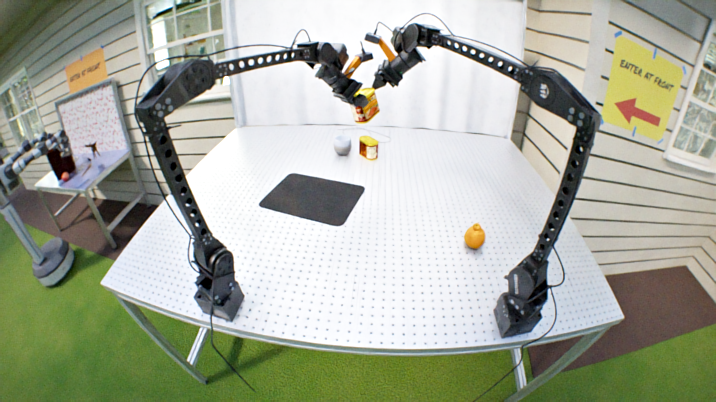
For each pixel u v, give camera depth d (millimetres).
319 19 1312
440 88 1458
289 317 652
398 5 1229
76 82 1831
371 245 855
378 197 1056
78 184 1698
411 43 649
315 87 1552
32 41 1489
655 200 1167
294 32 1369
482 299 666
